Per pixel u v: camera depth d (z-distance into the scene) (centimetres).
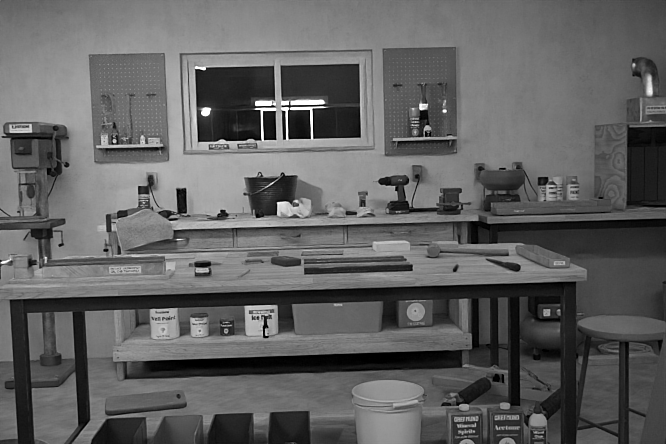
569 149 519.5
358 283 254.2
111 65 501.1
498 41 511.8
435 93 510.5
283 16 505.2
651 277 528.9
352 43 508.3
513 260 280.9
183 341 461.3
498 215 467.6
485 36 511.2
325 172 514.5
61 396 436.8
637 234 526.1
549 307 478.7
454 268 258.1
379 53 509.5
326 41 507.5
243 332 480.4
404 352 512.0
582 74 515.7
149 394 426.5
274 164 512.8
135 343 459.5
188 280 254.7
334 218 451.4
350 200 516.7
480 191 519.5
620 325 299.3
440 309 525.1
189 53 507.3
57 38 500.8
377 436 270.4
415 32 509.3
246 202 514.1
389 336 464.5
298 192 514.9
